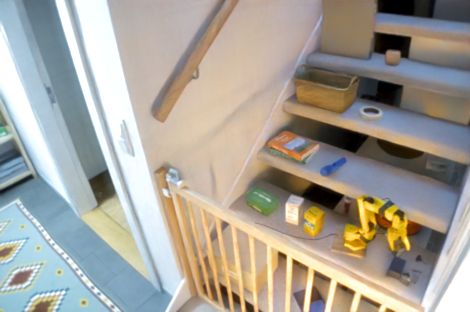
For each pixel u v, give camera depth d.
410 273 1.175
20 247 2.128
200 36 1.153
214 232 1.570
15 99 2.175
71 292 1.807
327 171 1.415
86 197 2.383
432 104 1.733
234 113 1.450
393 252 1.231
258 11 1.369
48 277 1.904
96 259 2.031
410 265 1.206
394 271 1.148
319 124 2.260
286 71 1.699
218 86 1.313
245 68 1.417
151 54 1.012
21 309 1.709
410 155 1.620
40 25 2.038
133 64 0.971
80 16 0.974
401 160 1.616
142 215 1.418
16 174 2.738
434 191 1.294
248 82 1.464
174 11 1.029
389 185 1.355
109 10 0.853
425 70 1.495
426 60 1.649
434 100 1.716
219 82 1.310
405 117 1.482
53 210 2.472
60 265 1.986
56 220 2.369
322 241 1.359
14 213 2.449
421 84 1.431
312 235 1.381
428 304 1.029
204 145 1.353
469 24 1.548
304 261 0.844
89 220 2.345
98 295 1.788
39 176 2.894
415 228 1.455
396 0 2.401
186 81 1.059
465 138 1.289
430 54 1.621
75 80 2.362
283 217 1.503
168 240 1.351
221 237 1.100
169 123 1.163
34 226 2.310
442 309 0.598
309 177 1.490
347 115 1.533
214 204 1.026
